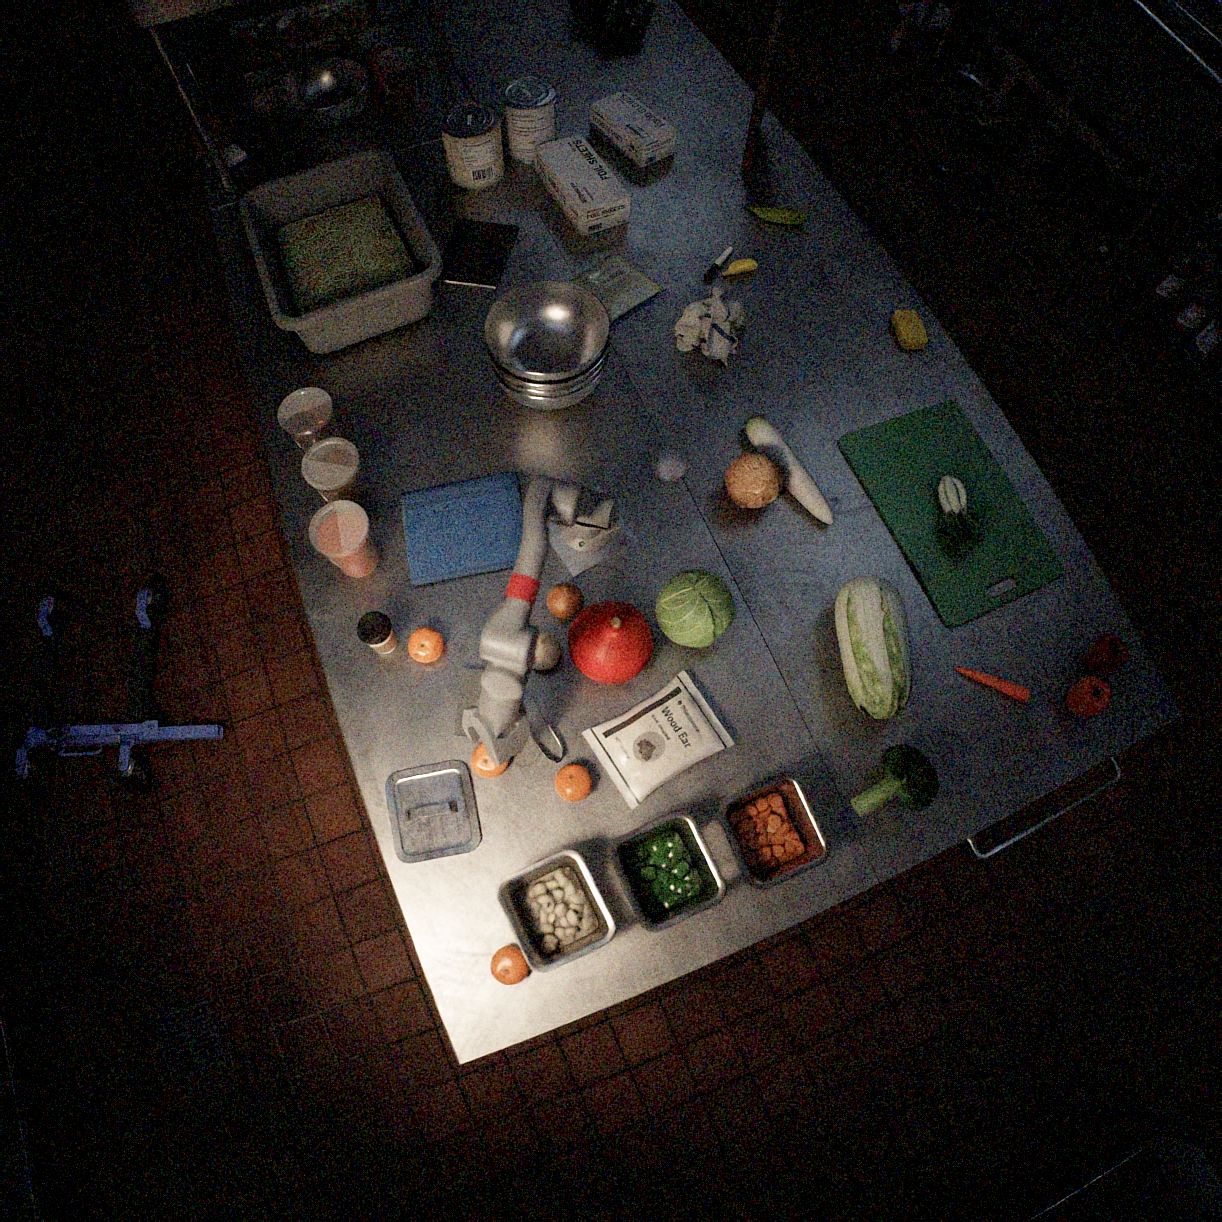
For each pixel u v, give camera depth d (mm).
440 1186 1925
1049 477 2723
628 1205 1924
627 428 1654
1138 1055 2068
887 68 3551
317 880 2191
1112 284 3093
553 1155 1966
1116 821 2308
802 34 3621
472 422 1648
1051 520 1621
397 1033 2061
